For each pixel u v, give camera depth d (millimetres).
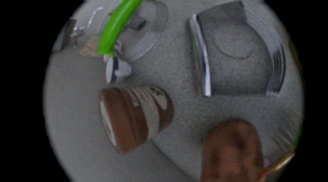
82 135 65
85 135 70
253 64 58
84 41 214
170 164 139
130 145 57
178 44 103
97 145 79
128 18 61
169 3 92
